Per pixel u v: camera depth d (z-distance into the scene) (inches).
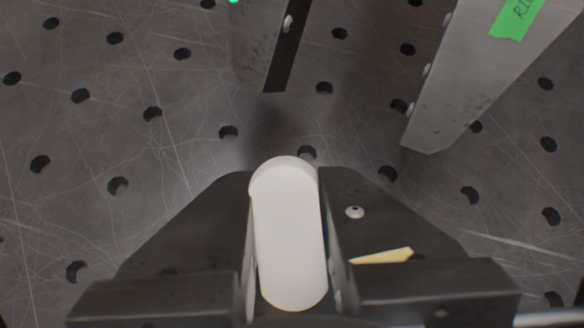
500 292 2.93
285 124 9.40
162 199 8.44
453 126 4.58
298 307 5.28
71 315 2.91
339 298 4.05
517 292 2.93
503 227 8.54
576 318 3.23
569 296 7.96
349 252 3.93
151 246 4.21
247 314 3.85
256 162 8.93
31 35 10.21
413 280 3.12
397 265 3.31
